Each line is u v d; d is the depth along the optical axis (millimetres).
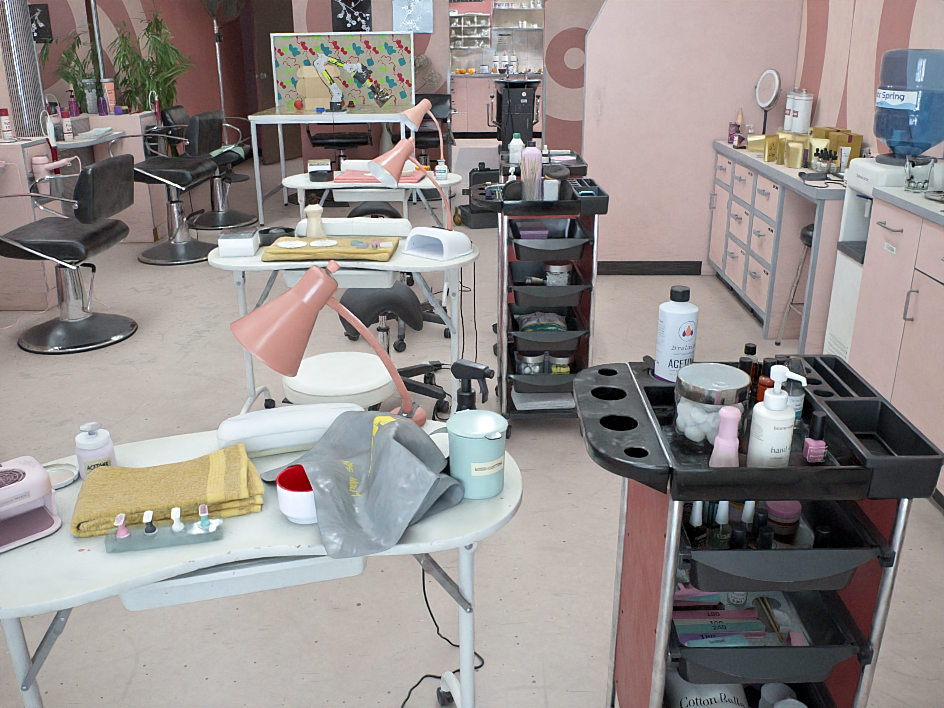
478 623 2131
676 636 1219
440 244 2976
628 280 5081
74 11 5632
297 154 10357
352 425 1442
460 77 12176
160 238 6281
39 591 1129
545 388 3074
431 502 1308
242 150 6504
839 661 1179
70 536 1258
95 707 1855
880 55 3706
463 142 11682
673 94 4803
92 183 3733
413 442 1335
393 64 7029
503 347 2994
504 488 1388
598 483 2794
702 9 4635
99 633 2094
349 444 1447
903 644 2022
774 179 3915
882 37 3681
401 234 3074
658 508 1225
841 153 3723
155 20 6662
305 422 1502
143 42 7143
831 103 4262
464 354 3932
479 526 1281
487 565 2367
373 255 2786
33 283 4584
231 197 7870
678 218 5059
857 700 1213
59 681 1931
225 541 1246
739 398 1166
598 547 2444
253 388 3139
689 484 1080
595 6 7775
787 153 3893
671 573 1133
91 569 1178
